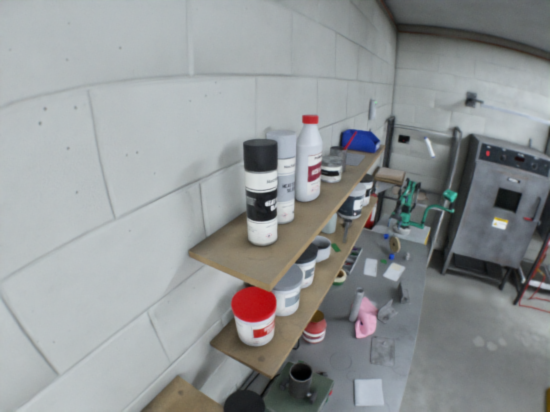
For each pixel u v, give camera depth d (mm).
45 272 297
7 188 235
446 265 2716
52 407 297
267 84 668
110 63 316
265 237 557
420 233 2081
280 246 567
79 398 350
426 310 2338
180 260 541
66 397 325
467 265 2723
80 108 299
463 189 2527
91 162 334
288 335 721
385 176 2326
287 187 609
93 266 367
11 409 221
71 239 328
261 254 542
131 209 413
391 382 929
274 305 662
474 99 2127
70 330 338
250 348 681
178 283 548
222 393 830
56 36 235
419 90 2643
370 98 1776
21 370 255
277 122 756
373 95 1849
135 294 451
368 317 1204
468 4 1355
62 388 320
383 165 2753
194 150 509
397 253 1743
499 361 1655
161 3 349
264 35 601
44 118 259
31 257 276
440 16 1856
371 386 920
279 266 507
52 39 232
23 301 267
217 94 522
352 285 1486
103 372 400
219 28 473
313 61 868
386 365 1003
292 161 590
